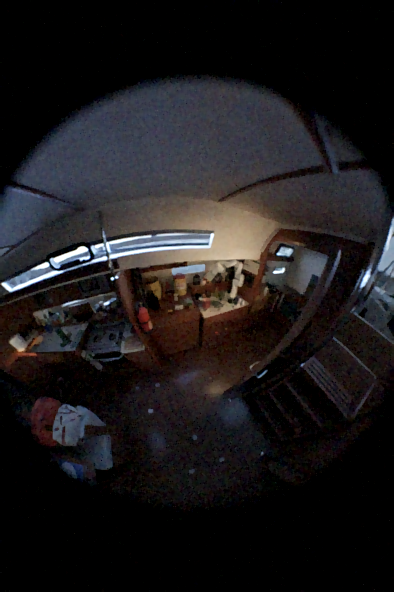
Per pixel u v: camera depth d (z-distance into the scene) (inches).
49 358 18.82
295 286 66.64
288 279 72.07
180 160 6.68
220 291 74.58
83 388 30.86
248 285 59.26
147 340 41.31
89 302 44.34
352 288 11.63
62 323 33.84
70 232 12.90
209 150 5.08
